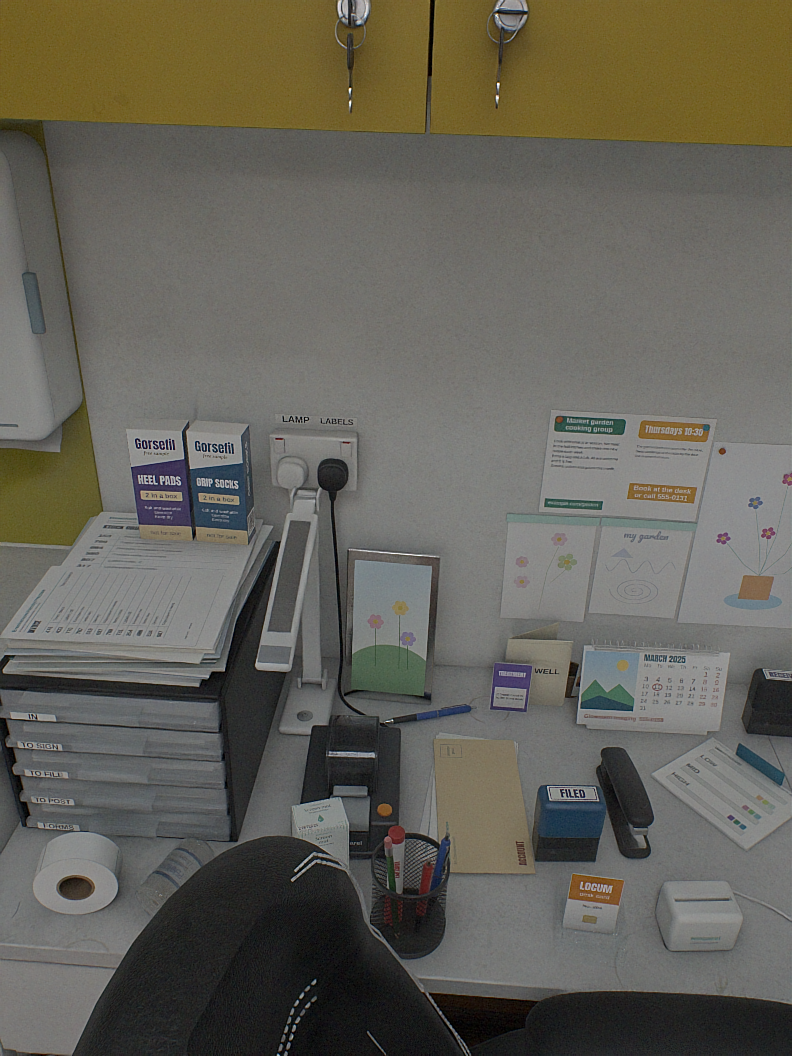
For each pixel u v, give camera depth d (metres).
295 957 0.439
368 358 1.114
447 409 1.141
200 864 0.959
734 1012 0.804
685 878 1.006
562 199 1.007
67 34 0.642
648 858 1.030
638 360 1.093
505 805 1.090
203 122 0.665
